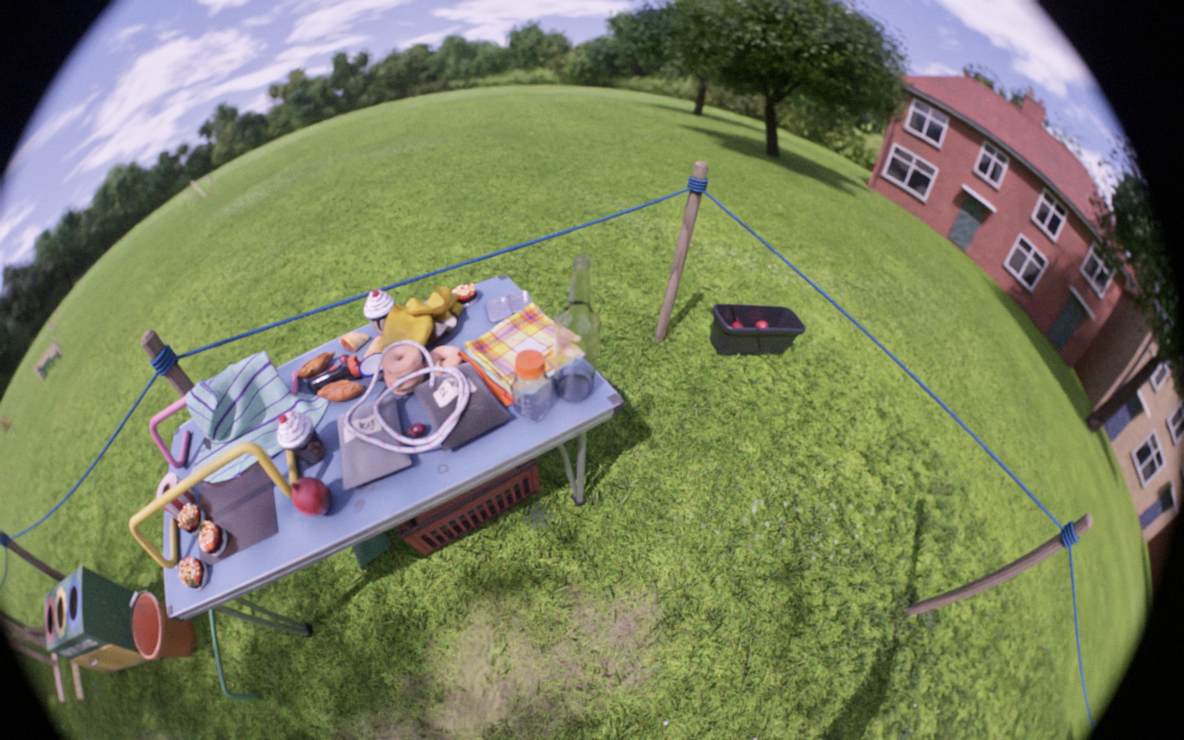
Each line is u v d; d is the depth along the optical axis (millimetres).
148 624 492
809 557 1100
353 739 629
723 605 1011
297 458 616
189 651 585
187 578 362
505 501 1151
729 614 989
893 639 824
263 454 468
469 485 639
